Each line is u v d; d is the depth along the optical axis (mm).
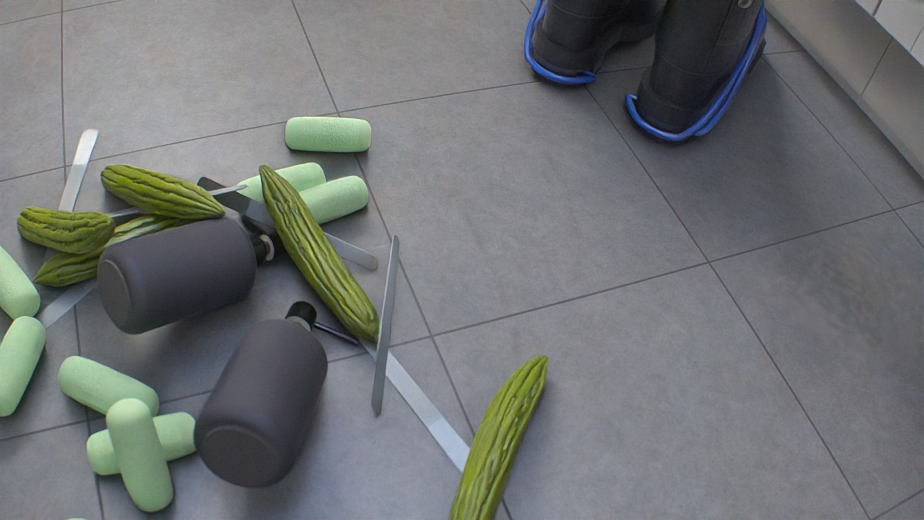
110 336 659
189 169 794
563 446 650
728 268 799
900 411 710
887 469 666
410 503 603
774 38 1104
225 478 539
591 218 818
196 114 846
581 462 643
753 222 847
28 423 595
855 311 785
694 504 628
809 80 1047
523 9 1052
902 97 953
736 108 976
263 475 533
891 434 692
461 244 774
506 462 600
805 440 678
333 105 880
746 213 855
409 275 743
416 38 978
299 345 594
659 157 893
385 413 650
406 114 884
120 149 800
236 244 652
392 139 856
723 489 640
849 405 708
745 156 917
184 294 611
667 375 707
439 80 930
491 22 1021
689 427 675
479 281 749
